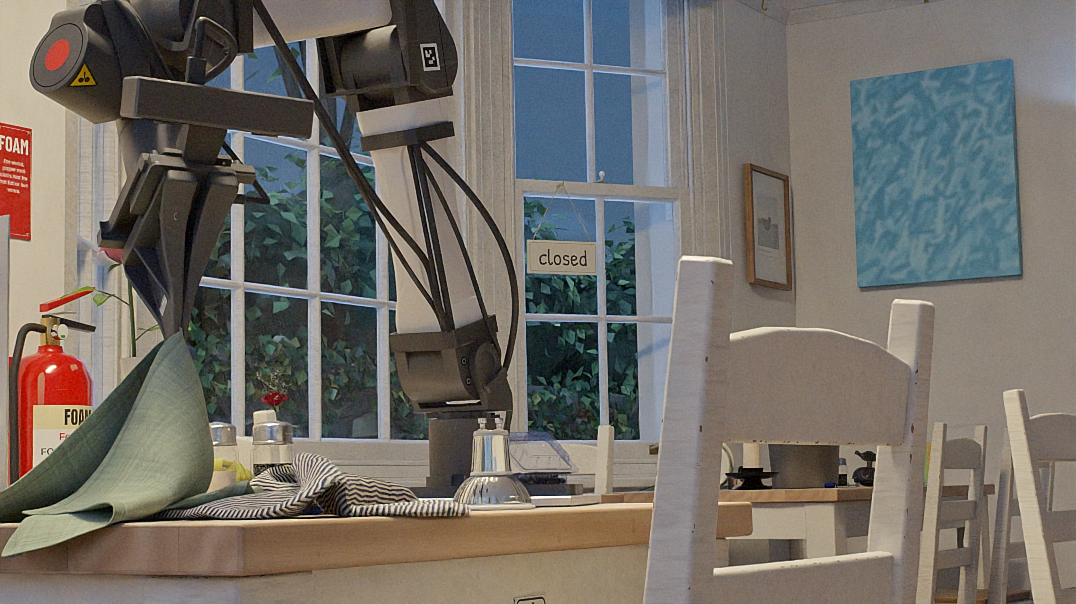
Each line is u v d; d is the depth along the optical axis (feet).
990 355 18.867
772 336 3.736
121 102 3.870
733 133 18.974
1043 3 18.843
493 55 17.639
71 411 10.003
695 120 18.540
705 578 3.507
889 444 4.324
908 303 4.427
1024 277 18.739
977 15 19.206
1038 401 18.570
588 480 17.415
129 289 4.984
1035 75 18.833
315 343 15.418
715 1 18.533
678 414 3.496
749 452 14.710
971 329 18.993
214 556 3.346
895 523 4.398
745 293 18.962
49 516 3.583
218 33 3.960
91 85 4.047
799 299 20.037
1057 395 18.473
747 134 19.275
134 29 4.099
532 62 18.141
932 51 19.439
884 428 4.279
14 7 10.576
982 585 16.949
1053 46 18.756
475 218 17.303
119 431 3.961
